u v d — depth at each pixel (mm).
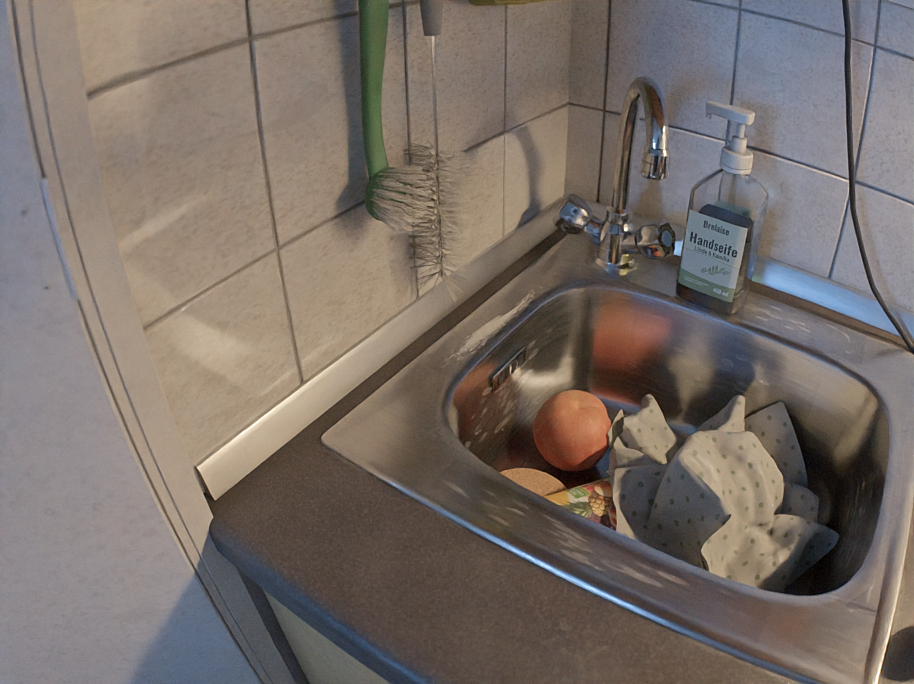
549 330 693
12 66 224
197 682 512
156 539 408
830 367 581
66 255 286
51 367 310
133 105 313
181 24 318
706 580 394
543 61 670
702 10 596
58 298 295
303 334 506
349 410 540
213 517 443
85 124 271
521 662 355
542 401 730
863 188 583
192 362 417
